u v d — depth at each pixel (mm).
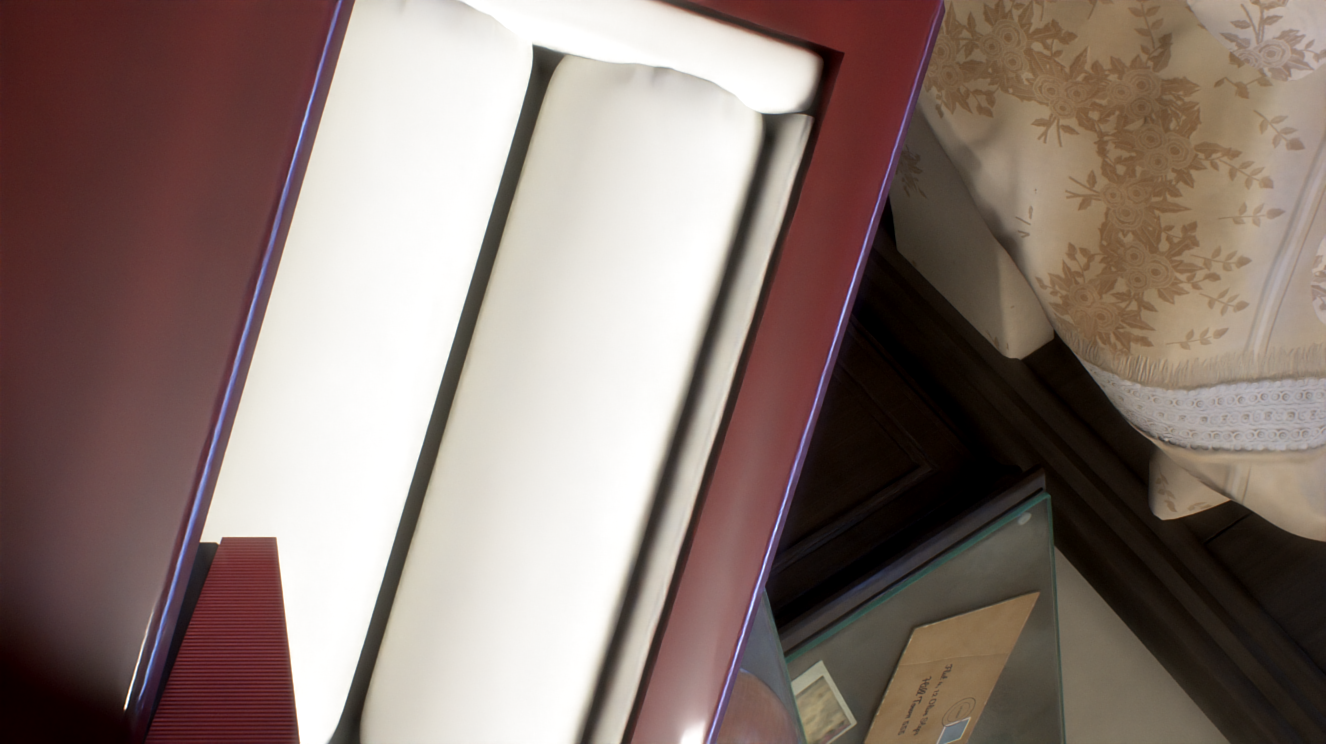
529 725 143
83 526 82
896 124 140
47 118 79
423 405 141
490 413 141
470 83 135
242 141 82
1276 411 1274
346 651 142
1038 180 1215
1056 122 1186
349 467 137
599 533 142
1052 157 1202
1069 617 1728
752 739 753
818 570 1345
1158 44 1120
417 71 134
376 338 136
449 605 142
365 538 140
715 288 144
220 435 85
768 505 142
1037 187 1218
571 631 143
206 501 85
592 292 139
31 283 80
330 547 138
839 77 138
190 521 85
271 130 82
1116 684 1682
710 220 141
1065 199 1213
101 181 80
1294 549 1508
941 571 1335
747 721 756
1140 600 1491
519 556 141
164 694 97
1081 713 1673
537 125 144
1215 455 1286
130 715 85
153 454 83
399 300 136
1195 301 1207
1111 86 1150
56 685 83
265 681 98
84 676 84
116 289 81
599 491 141
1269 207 1165
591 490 141
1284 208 1165
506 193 153
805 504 1379
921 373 1657
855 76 138
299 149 83
